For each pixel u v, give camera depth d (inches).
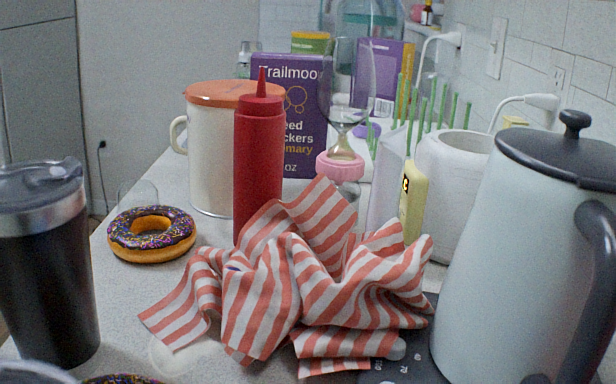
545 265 10.54
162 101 89.11
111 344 15.10
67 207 11.39
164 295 17.95
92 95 89.03
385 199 19.16
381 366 13.92
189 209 24.98
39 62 71.51
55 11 74.16
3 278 11.02
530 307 10.90
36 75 71.11
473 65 37.61
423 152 20.60
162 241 19.50
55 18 74.56
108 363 14.25
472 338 12.15
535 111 26.12
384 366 13.92
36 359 12.43
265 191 19.92
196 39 84.22
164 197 26.18
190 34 83.88
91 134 92.30
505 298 11.31
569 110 11.72
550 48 24.14
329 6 66.95
